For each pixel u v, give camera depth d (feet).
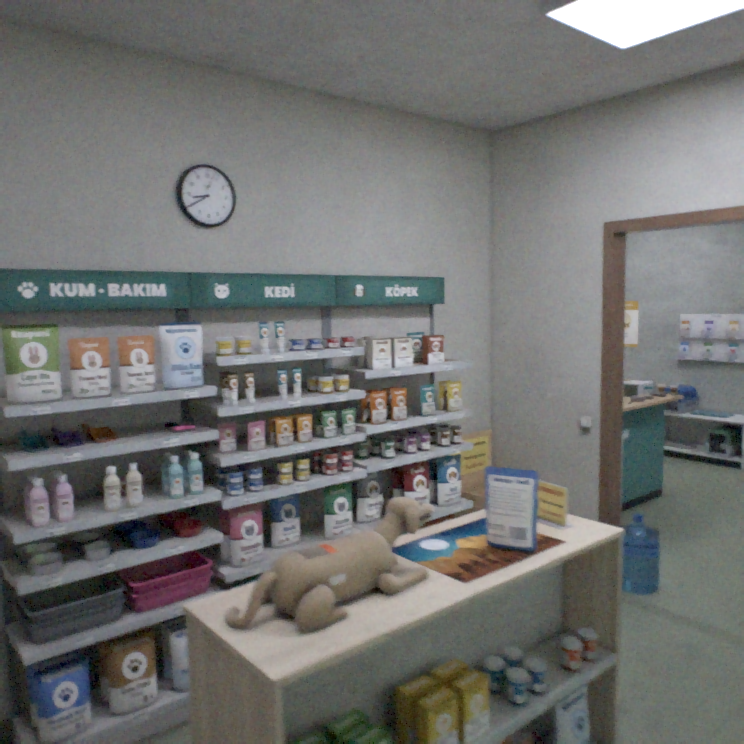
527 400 14.592
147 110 9.907
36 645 8.424
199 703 6.078
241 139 10.921
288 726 5.975
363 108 12.485
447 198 14.072
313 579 5.796
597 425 13.280
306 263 11.901
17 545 9.067
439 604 6.074
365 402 11.851
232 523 10.098
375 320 12.880
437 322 14.131
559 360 13.861
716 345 25.195
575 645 7.685
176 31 9.155
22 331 8.143
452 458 13.209
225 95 10.688
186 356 9.357
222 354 9.722
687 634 11.878
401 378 13.423
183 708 9.613
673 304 26.428
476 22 9.038
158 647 10.474
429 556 7.228
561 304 13.715
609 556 8.103
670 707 9.757
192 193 10.367
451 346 14.457
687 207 11.556
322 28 9.142
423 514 6.799
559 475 14.087
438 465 12.986
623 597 13.408
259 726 5.160
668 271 26.481
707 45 10.003
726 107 10.934
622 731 9.232
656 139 11.889
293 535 11.098
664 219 11.850
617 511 13.416
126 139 9.739
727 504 19.364
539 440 14.423
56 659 9.027
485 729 6.680
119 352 8.829
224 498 9.925
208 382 10.716
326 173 12.047
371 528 11.849
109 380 8.759
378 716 6.683
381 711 6.705
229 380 9.845
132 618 9.114
